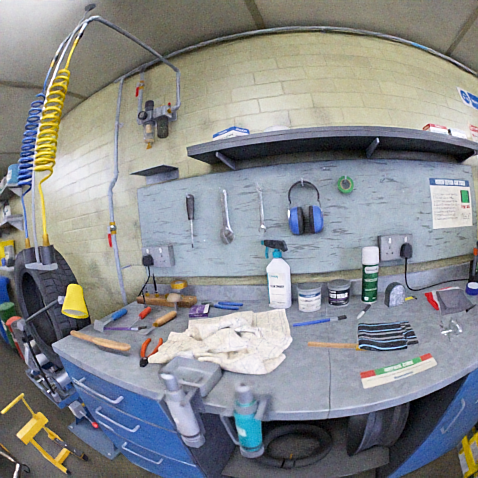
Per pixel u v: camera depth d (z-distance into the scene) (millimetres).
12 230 1750
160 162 1083
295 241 944
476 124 567
